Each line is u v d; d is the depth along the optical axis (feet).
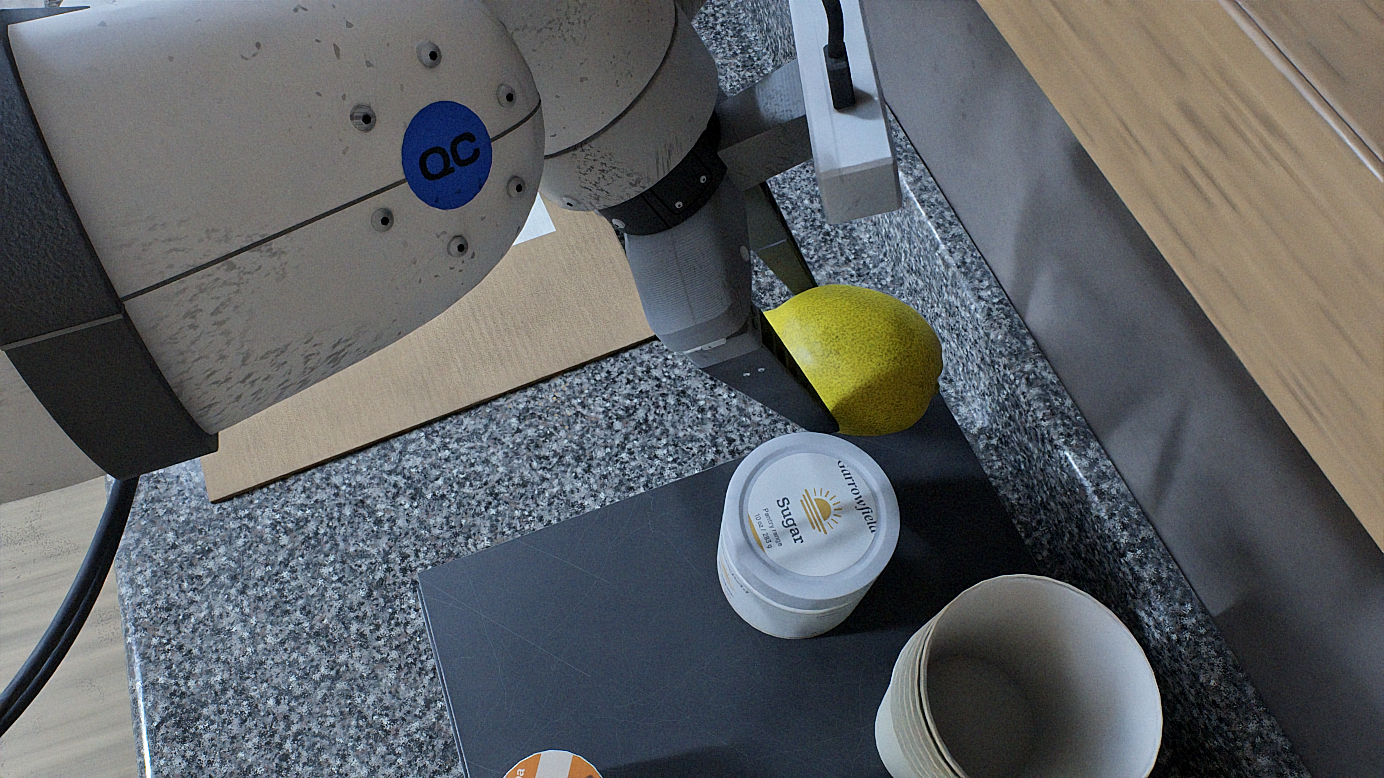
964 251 1.864
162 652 1.700
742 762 1.413
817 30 1.043
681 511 1.589
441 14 0.578
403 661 1.706
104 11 0.468
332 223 0.546
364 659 1.706
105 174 0.462
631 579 1.535
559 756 1.276
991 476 1.895
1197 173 0.303
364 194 0.555
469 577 1.530
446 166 0.588
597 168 0.943
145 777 1.611
